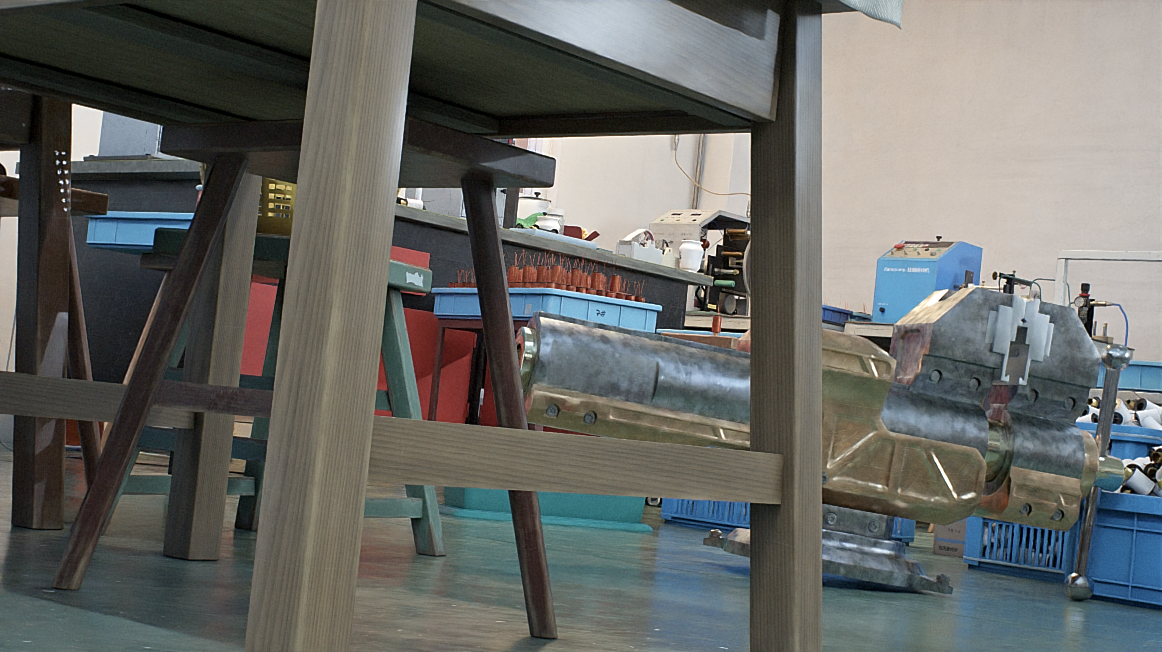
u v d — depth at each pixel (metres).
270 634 1.259
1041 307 3.230
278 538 1.271
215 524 2.381
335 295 1.281
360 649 1.682
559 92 1.892
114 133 4.482
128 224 3.944
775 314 1.801
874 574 3.028
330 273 1.285
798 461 1.784
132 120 4.442
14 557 2.172
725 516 4.442
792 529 1.778
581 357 3.019
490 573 2.627
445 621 1.974
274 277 2.874
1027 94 7.411
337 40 1.324
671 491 1.635
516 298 4.478
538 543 1.913
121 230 3.956
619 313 4.497
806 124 1.813
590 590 2.521
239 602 1.952
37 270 2.589
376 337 1.312
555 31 1.520
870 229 7.802
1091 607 3.193
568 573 2.767
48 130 2.607
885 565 3.044
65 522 2.747
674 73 1.661
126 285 4.497
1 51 1.994
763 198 1.816
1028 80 7.415
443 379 4.954
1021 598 3.237
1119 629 2.787
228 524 3.045
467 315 4.652
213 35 1.738
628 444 1.579
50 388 2.174
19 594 1.826
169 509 2.380
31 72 2.030
